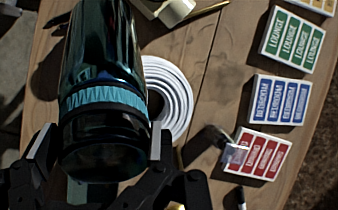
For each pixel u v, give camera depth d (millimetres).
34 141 161
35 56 435
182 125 471
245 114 554
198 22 483
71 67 183
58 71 451
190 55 496
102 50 189
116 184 523
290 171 627
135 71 194
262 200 631
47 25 426
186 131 535
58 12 425
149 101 502
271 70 542
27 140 468
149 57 457
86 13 227
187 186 127
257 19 506
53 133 170
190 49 493
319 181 1701
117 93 169
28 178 130
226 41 504
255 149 565
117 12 236
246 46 516
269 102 542
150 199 121
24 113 455
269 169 589
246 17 500
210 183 581
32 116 460
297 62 533
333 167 1702
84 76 173
